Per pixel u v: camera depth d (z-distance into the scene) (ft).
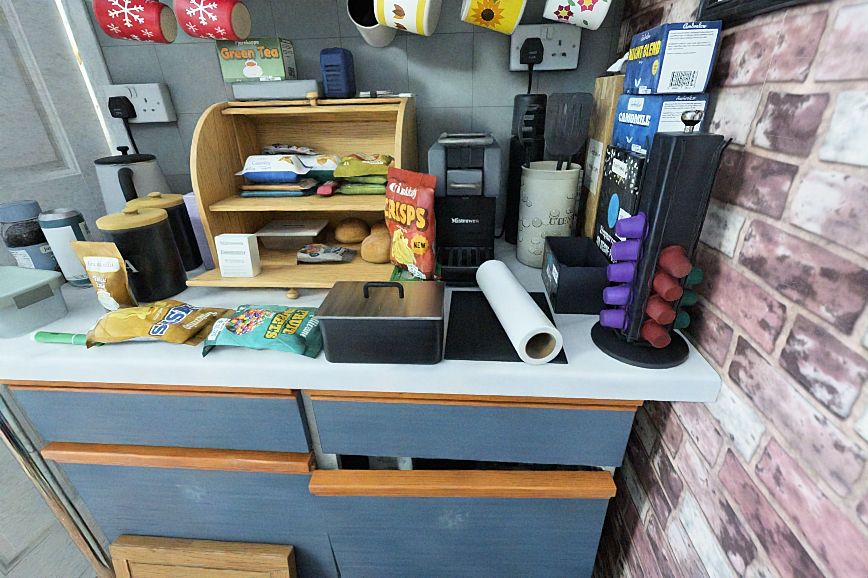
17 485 2.975
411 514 2.239
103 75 3.186
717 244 1.709
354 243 3.131
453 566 2.469
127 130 3.237
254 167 2.636
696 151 1.433
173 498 2.456
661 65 1.610
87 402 2.135
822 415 1.198
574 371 1.720
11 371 1.932
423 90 3.090
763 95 1.453
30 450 2.498
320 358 1.847
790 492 1.312
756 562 1.460
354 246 3.069
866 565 1.062
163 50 3.102
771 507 1.392
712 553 1.719
